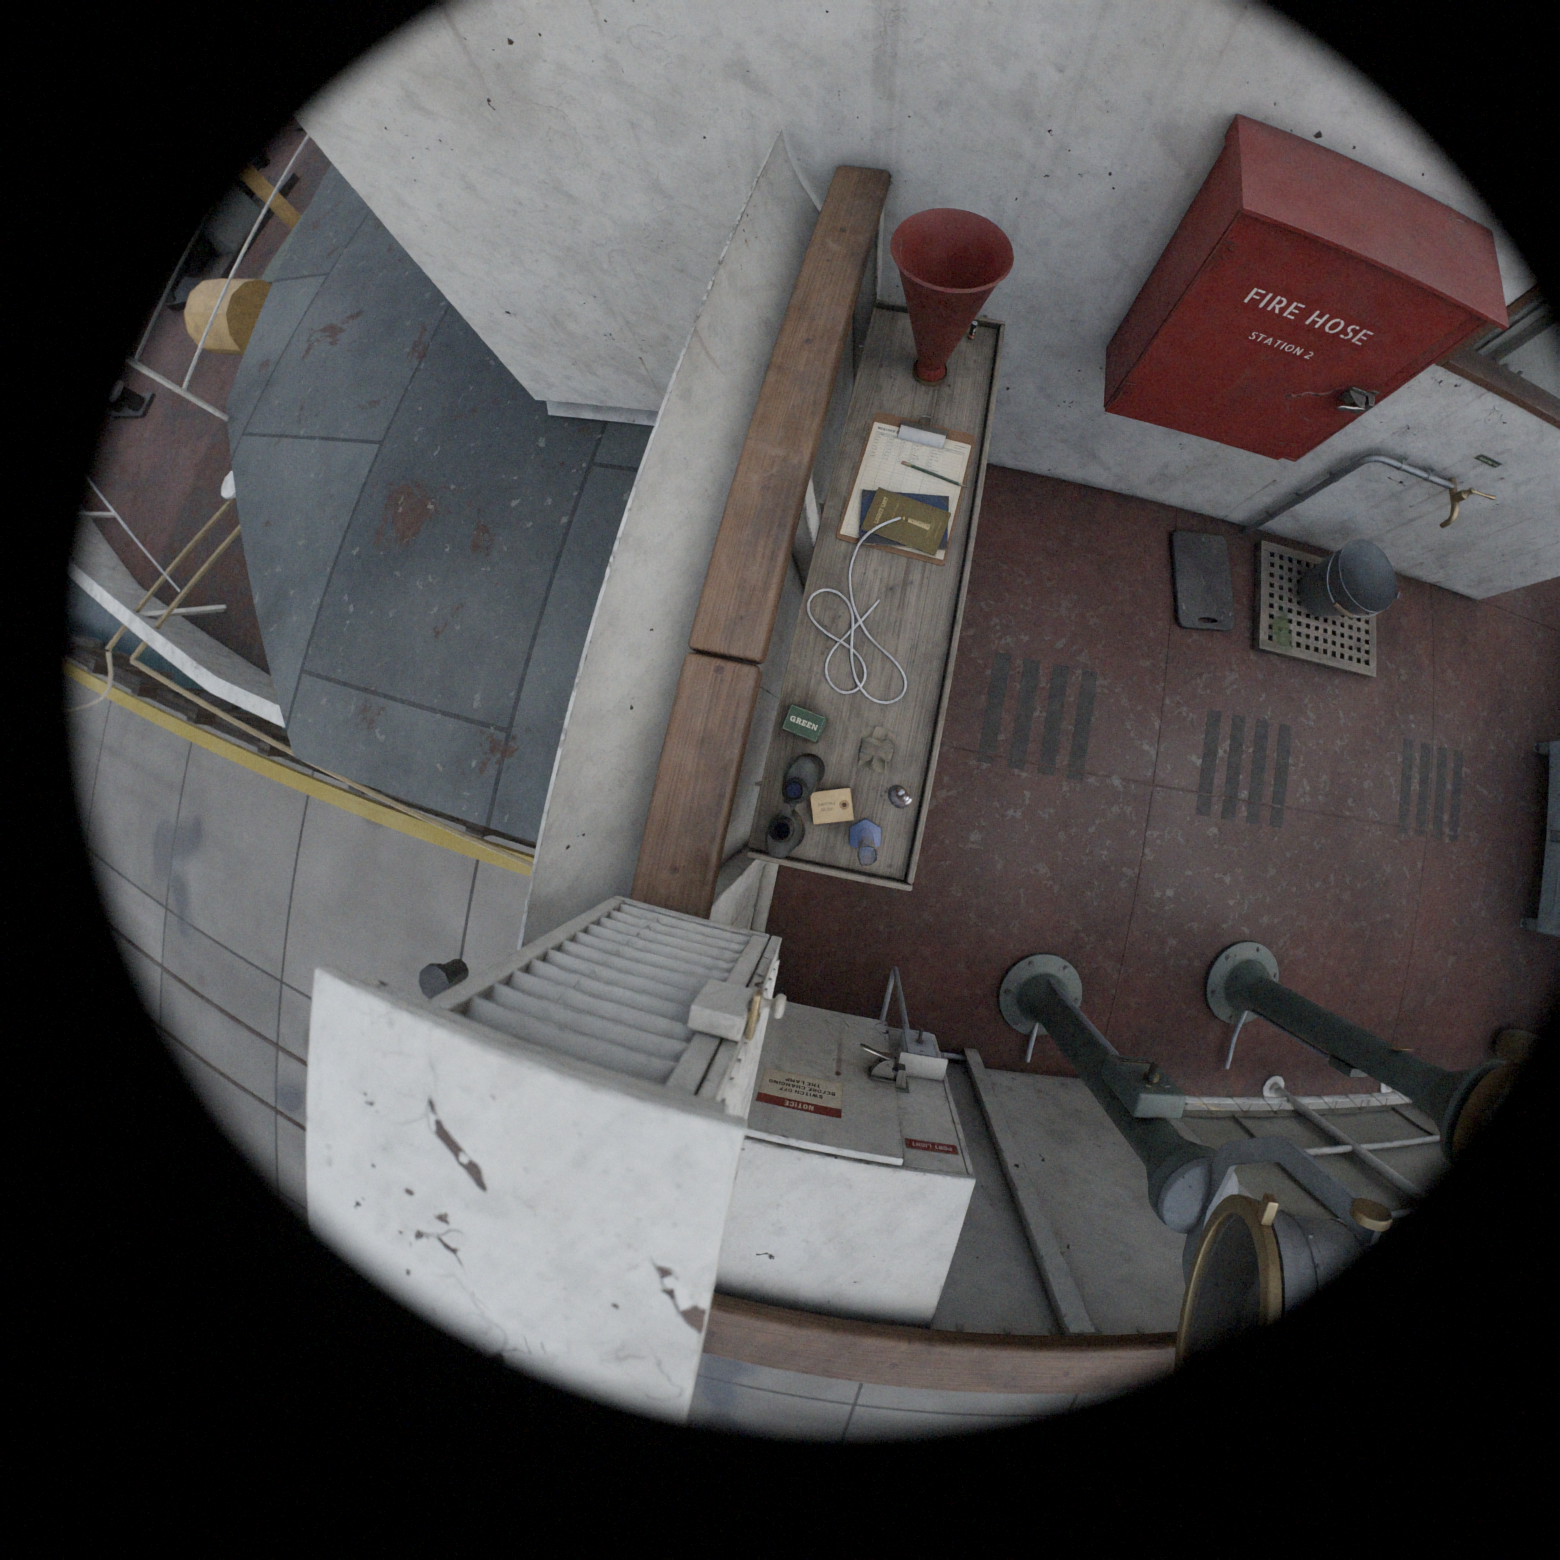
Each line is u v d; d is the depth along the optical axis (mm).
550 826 692
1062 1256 815
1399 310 740
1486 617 1926
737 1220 701
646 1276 234
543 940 500
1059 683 1905
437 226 1214
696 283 1393
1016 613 1951
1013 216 1025
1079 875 1790
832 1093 876
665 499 837
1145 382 1153
